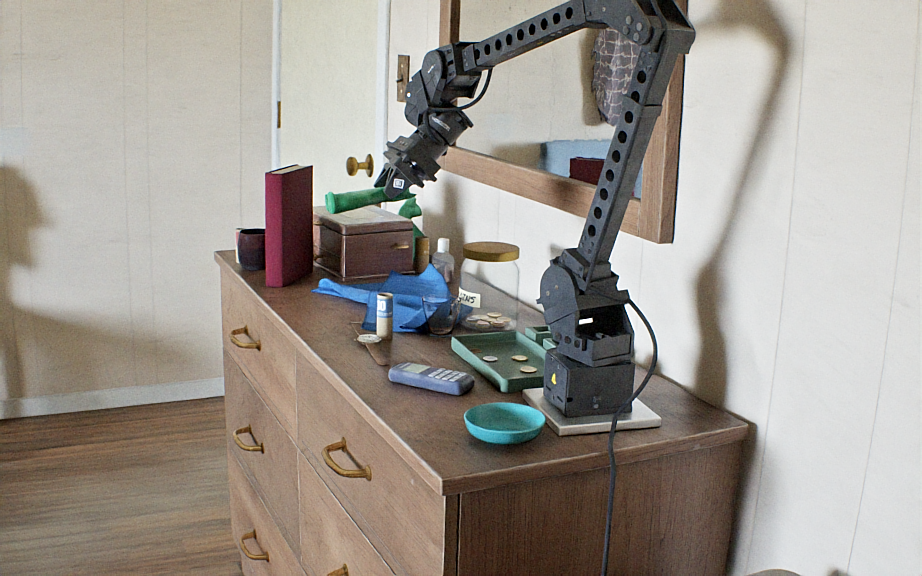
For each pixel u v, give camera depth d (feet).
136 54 10.840
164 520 9.063
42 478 9.707
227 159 11.599
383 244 6.864
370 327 5.756
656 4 3.885
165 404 11.882
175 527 8.949
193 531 8.902
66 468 9.980
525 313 6.173
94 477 9.828
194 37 11.075
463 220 7.216
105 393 11.585
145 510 9.226
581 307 4.372
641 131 4.100
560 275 4.443
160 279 11.597
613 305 4.558
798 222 4.190
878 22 3.652
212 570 8.262
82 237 11.078
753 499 4.592
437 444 4.196
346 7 9.159
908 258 3.649
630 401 4.323
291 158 11.171
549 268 4.500
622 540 4.402
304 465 5.818
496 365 5.166
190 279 11.755
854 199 3.881
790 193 4.218
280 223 6.456
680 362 5.041
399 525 4.448
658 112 4.071
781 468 4.402
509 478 4.006
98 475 9.880
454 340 5.376
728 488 4.608
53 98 10.556
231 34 11.249
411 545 4.334
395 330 5.724
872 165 3.773
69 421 11.191
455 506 3.983
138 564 8.256
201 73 11.215
